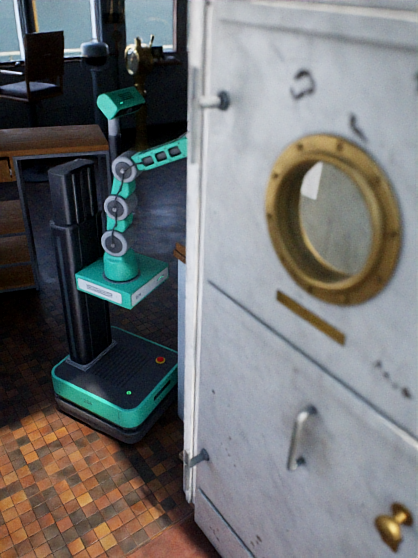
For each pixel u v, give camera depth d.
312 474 1.179
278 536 1.408
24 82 4.852
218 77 1.040
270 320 1.139
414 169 0.733
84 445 2.233
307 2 0.801
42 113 5.617
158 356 2.412
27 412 2.383
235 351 1.306
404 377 0.863
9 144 2.892
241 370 1.309
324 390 1.052
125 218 1.875
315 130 0.867
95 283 1.993
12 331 2.915
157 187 5.030
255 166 1.026
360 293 0.880
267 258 1.082
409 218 0.764
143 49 5.391
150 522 1.930
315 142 0.865
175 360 2.392
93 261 2.127
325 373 1.021
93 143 2.979
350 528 1.116
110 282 1.985
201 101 1.003
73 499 1.997
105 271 1.998
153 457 2.197
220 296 1.265
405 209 0.765
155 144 6.327
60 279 2.082
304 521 1.269
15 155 2.813
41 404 2.433
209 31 1.083
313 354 1.048
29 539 1.842
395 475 0.949
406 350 0.842
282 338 1.116
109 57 5.412
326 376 1.016
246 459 1.431
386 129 0.752
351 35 0.740
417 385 0.844
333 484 1.121
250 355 1.252
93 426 2.283
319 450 1.128
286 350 1.102
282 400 1.192
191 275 1.437
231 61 0.993
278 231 1.001
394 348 0.863
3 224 3.093
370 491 1.023
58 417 2.367
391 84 0.723
